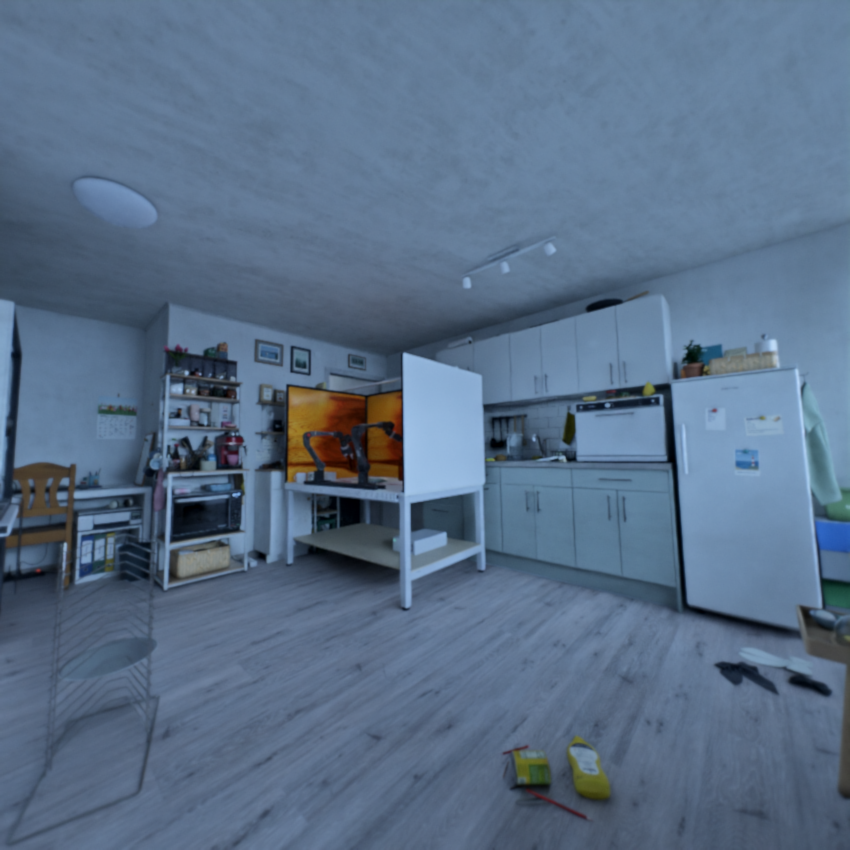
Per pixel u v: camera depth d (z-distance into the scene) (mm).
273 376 3807
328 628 2066
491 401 3449
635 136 1548
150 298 3064
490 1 1075
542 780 1062
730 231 2241
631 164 1700
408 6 1084
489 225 2143
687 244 2377
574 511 2636
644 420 2361
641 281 2893
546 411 3404
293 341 4002
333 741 1256
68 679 1242
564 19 1123
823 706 1387
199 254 2405
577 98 1376
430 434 2543
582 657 1739
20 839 943
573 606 2305
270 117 1434
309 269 2623
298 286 2887
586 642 1873
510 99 1376
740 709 1378
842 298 2181
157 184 1779
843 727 1031
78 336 3431
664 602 2293
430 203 1945
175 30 1136
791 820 967
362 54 1212
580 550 2594
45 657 1812
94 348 3509
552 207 1993
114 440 3574
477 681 1570
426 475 2481
